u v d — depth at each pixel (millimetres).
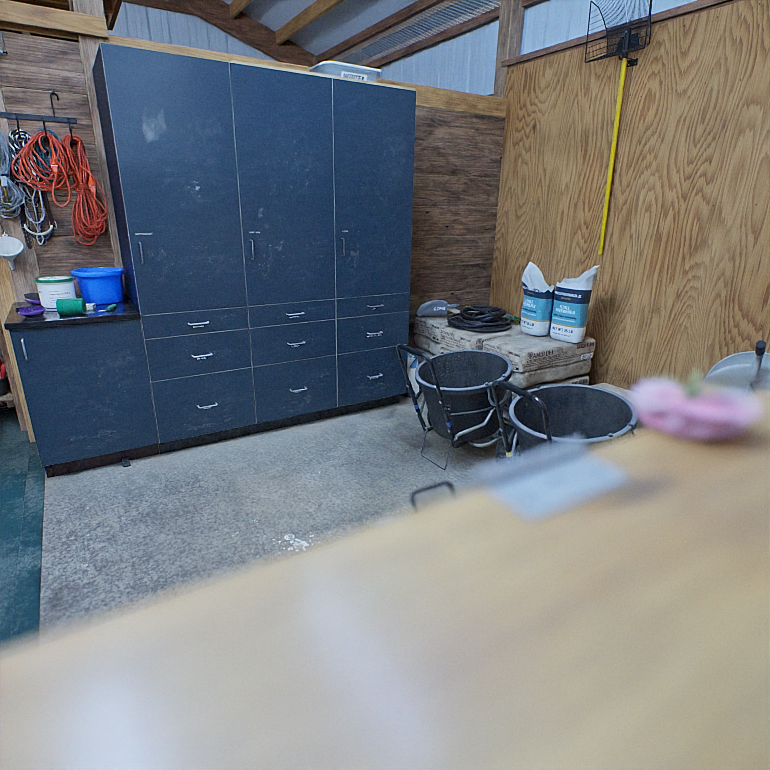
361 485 2711
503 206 4394
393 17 5330
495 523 312
